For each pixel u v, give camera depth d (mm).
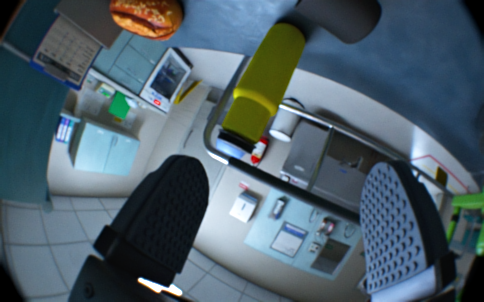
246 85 216
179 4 260
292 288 1865
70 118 1130
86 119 1455
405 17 86
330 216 1988
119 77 1354
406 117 249
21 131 180
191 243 68
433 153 985
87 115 1535
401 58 149
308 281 1833
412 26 88
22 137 188
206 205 85
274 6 206
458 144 139
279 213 2193
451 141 159
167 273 53
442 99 127
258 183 2361
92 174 1855
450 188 1032
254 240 2196
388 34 133
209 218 2441
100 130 1565
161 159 2903
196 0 243
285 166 1722
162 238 51
